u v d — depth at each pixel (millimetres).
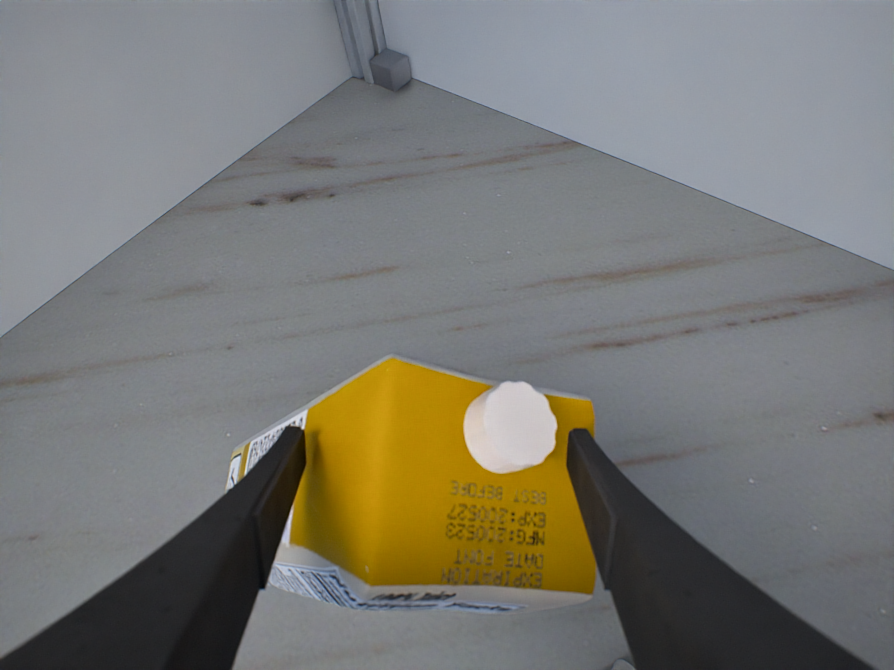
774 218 636
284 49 769
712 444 507
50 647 81
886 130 507
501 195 703
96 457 560
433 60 807
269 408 572
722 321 575
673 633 90
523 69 720
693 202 667
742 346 557
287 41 767
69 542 515
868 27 465
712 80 578
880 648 409
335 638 451
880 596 427
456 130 781
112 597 92
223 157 775
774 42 518
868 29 466
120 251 717
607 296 606
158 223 739
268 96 784
